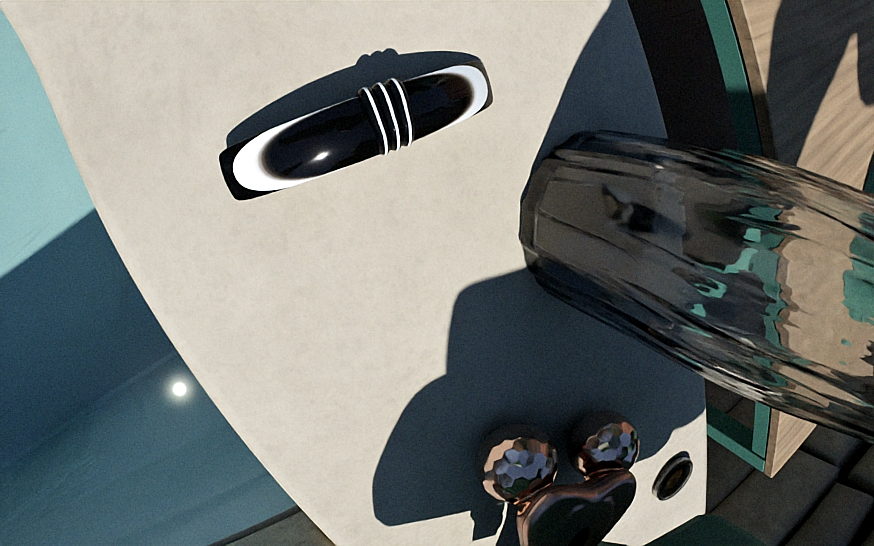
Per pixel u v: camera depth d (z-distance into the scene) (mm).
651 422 285
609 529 221
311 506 211
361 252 190
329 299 190
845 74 347
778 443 459
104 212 150
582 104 209
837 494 657
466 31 182
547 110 204
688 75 569
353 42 168
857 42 345
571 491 202
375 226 190
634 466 292
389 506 227
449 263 205
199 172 160
